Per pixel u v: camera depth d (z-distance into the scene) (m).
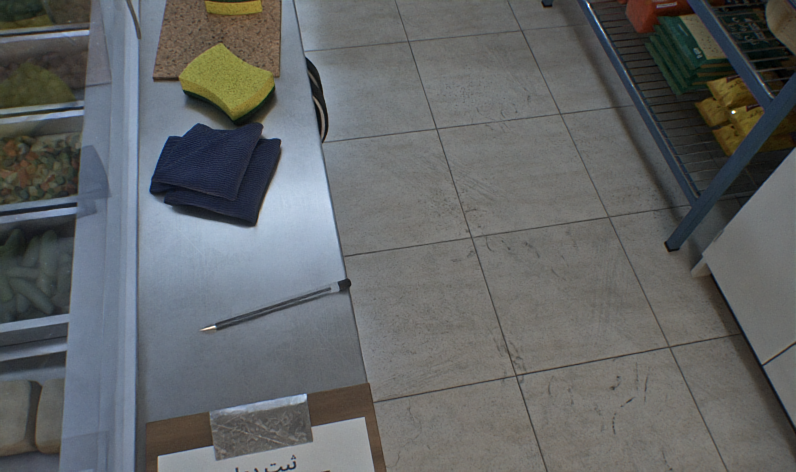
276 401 0.522
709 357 1.556
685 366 1.539
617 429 1.446
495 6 2.243
